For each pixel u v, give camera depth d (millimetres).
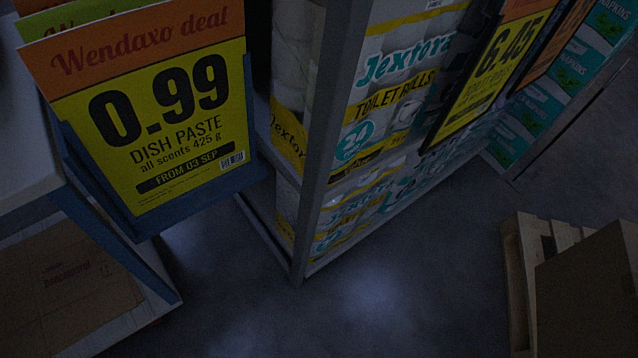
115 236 514
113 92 423
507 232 1339
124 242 564
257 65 910
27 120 388
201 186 707
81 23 390
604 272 813
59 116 391
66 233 922
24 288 803
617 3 885
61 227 930
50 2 396
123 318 828
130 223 645
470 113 797
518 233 1256
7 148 358
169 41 425
